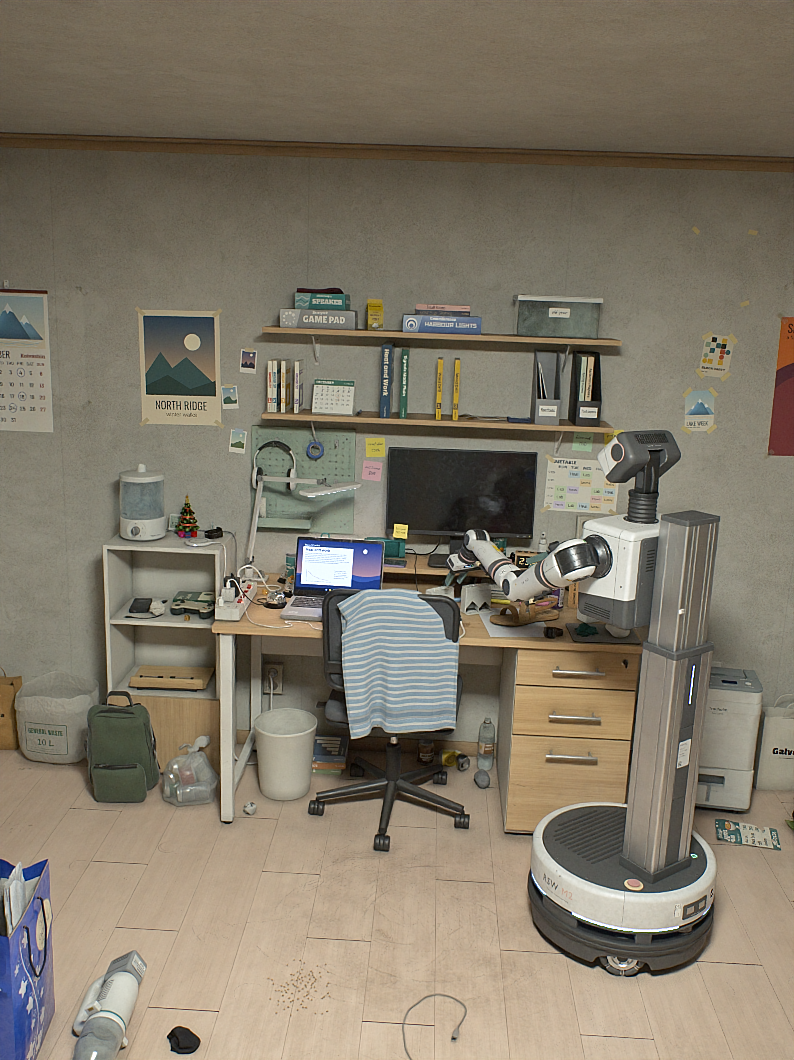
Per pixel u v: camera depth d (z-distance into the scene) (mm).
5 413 3736
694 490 3688
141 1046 2399
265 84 2482
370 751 3979
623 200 3462
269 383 3517
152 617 3618
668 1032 2508
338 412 3516
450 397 3648
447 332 3405
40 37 2084
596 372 3537
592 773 3297
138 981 2515
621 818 3022
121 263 3589
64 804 3492
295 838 3330
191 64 2287
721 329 3549
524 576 2783
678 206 3459
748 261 3491
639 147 3281
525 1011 2563
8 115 3101
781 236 3466
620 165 3426
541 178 3458
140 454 3751
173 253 3573
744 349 3561
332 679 3200
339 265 3557
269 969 2686
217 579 3532
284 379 3511
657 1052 2440
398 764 3486
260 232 3542
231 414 3700
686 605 2549
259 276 3578
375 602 3051
